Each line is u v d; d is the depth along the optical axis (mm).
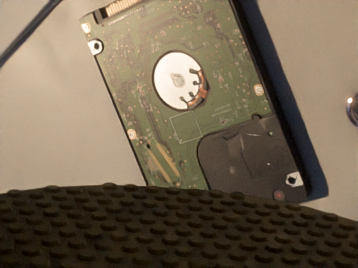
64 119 327
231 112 274
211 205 134
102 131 318
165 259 107
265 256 111
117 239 114
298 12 256
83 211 126
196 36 272
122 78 296
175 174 296
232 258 110
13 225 115
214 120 279
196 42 273
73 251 109
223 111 276
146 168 303
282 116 268
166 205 131
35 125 338
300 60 261
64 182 339
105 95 311
